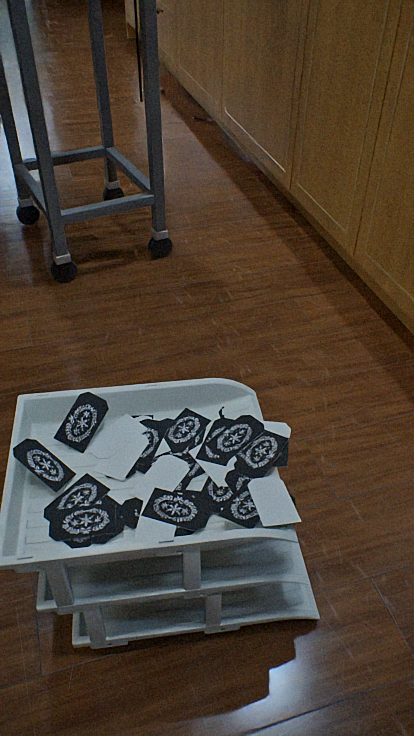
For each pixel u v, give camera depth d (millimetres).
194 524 778
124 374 1360
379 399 1302
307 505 1088
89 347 1434
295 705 831
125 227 1899
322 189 1649
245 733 804
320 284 1651
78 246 1805
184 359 1402
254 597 947
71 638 900
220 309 1557
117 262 1735
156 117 1483
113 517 789
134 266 1718
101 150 1870
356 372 1369
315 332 1484
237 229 1892
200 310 1553
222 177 2199
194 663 874
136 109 2784
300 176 1768
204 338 1463
